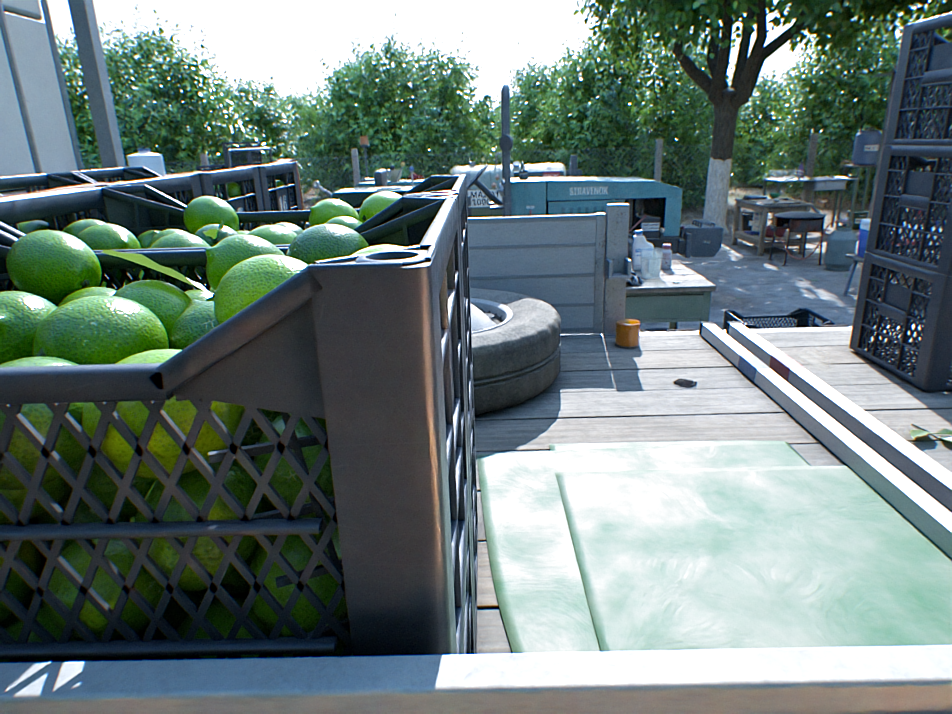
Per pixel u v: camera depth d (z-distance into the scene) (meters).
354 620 0.338
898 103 1.705
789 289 6.581
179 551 0.334
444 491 0.331
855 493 1.195
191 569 0.345
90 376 0.295
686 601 0.933
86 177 1.690
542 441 1.449
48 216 0.814
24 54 1.802
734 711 0.303
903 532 1.078
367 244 0.585
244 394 0.305
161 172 5.707
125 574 0.366
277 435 0.313
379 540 0.322
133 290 0.481
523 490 1.243
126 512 0.397
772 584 0.962
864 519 1.115
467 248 0.952
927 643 0.843
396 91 12.818
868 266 1.858
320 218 0.907
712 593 0.948
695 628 0.881
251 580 0.339
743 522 1.117
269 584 0.364
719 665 0.310
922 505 1.081
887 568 0.989
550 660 0.316
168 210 0.962
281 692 0.303
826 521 1.111
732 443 1.396
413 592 0.332
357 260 0.288
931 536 1.053
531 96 18.085
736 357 1.858
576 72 13.335
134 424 0.316
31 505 0.326
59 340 0.387
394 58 13.263
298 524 0.323
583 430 1.497
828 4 7.707
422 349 0.290
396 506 0.316
